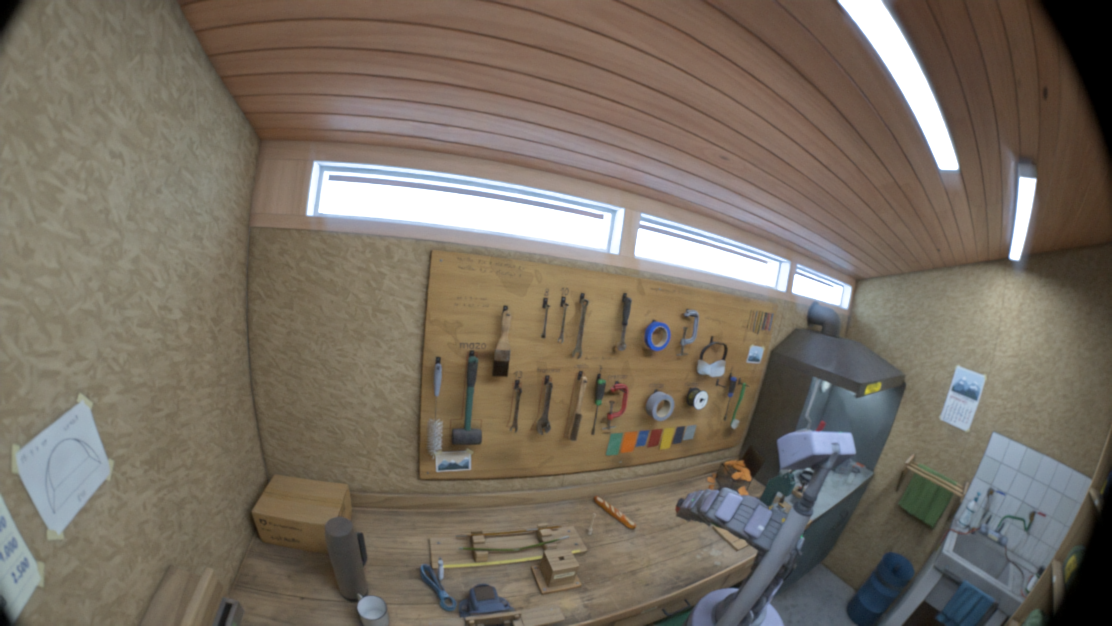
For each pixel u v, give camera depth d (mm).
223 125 568
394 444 1128
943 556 615
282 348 950
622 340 1231
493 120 807
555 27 491
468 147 944
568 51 552
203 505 561
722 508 687
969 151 360
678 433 1492
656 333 1325
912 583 851
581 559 1043
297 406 999
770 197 1029
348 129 811
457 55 569
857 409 1757
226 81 500
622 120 766
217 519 611
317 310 965
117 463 294
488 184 1108
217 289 702
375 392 1073
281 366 959
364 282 994
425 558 952
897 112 419
